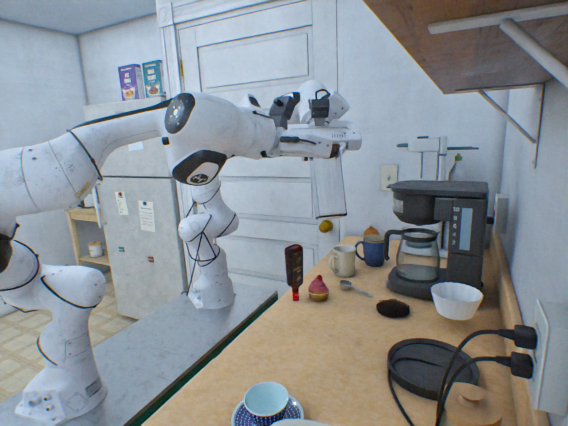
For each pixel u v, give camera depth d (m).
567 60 0.434
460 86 0.693
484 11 0.227
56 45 3.273
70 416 0.893
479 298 0.877
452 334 0.882
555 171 0.569
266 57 1.753
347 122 0.872
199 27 1.884
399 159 1.567
